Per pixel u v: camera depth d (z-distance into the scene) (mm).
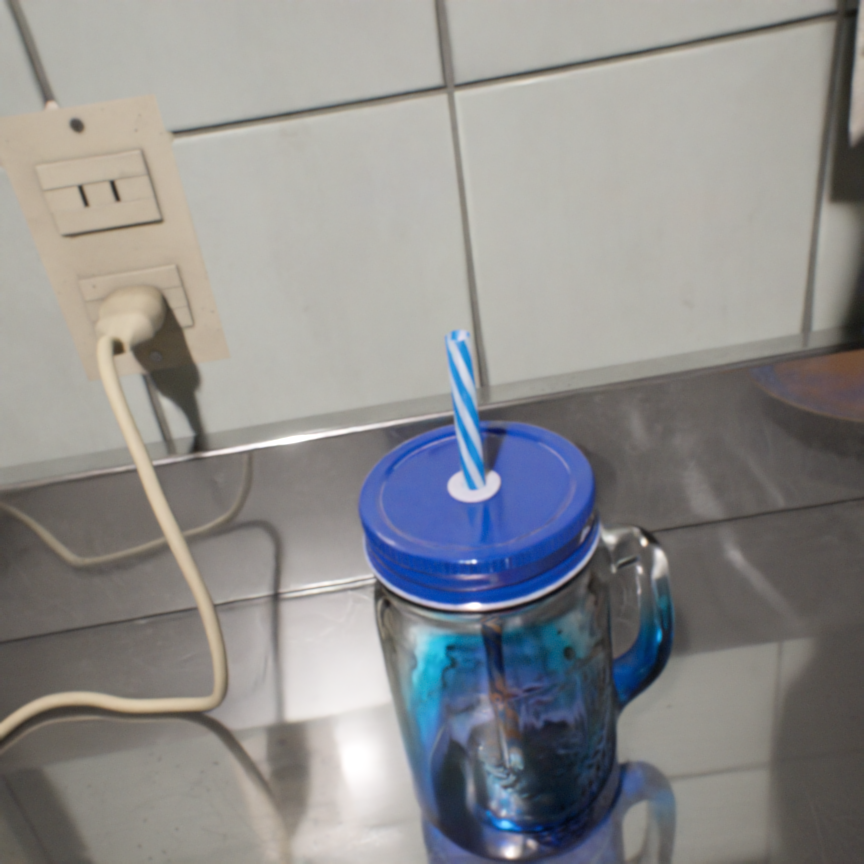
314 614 453
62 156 372
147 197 380
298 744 388
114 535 439
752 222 410
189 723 407
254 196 386
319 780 372
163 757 393
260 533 446
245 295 408
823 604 413
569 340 433
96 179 375
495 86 372
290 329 418
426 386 439
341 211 392
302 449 423
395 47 361
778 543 449
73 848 364
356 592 462
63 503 427
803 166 400
